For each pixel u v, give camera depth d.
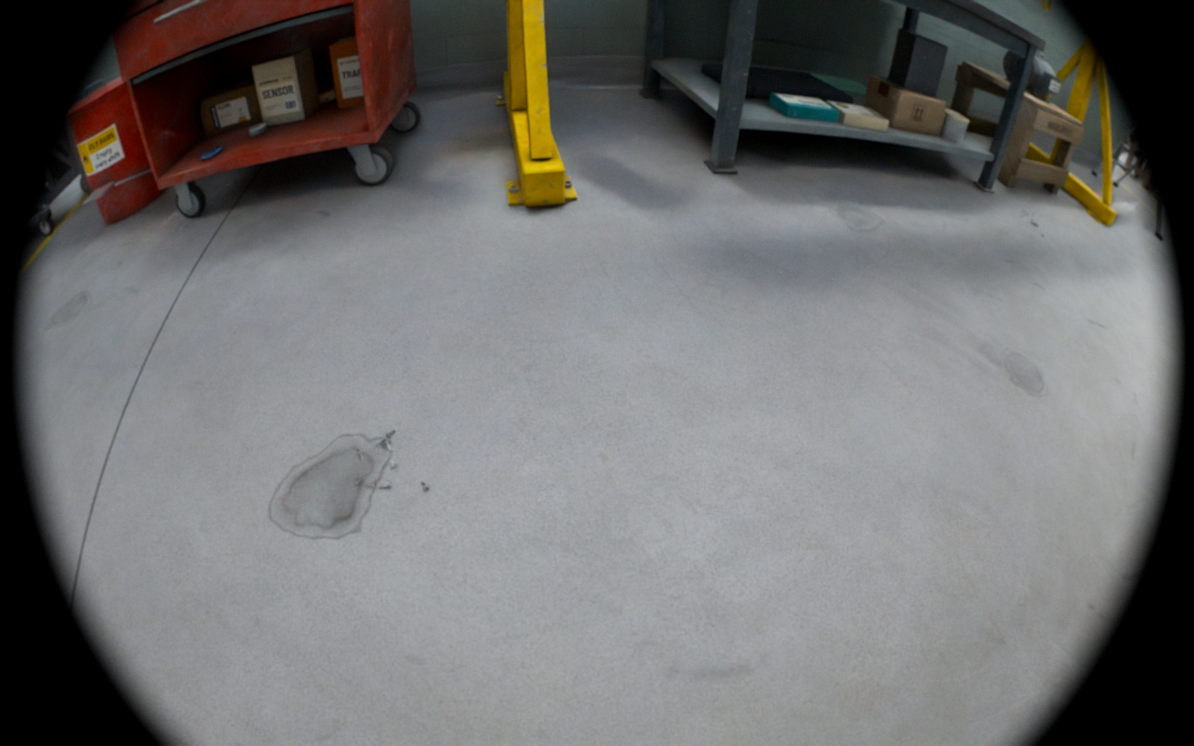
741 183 1.139
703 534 0.543
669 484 0.588
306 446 0.595
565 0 1.392
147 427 0.583
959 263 0.981
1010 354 0.771
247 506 0.523
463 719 0.388
